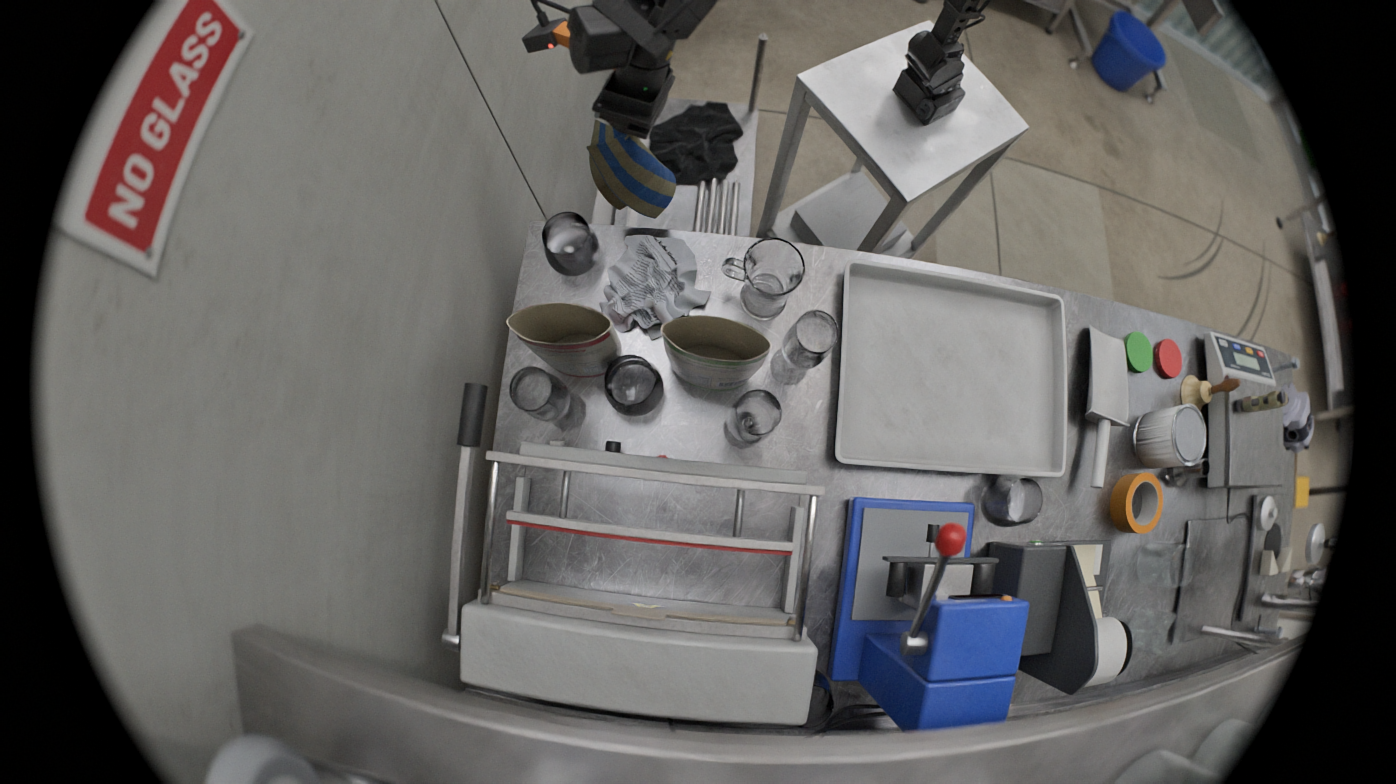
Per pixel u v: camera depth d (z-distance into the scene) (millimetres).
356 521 588
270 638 293
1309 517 1718
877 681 713
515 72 901
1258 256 1934
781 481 827
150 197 241
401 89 558
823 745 289
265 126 351
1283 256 1944
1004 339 920
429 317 751
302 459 480
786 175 1364
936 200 1923
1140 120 2025
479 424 657
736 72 1999
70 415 191
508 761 270
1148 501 858
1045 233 1912
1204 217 1953
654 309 884
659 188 846
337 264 511
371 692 274
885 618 811
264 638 289
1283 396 680
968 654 561
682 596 842
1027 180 1945
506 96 887
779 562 850
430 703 279
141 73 193
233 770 168
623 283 929
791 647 615
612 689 604
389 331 643
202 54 246
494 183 916
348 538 570
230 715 323
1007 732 284
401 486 705
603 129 741
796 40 2029
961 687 555
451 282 810
